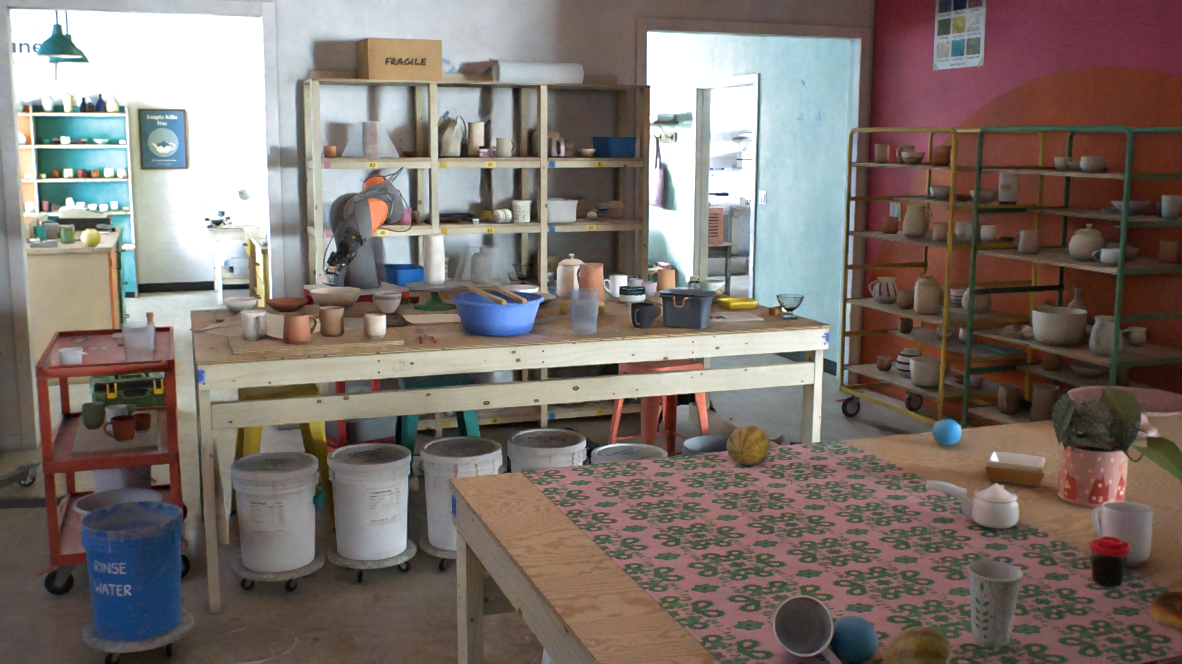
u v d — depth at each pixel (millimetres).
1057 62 5937
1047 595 1894
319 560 4291
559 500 2384
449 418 6424
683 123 10312
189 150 12172
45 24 11529
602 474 2570
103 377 6708
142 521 3805
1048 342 5286
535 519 2268
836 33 7370
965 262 6715
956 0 6671
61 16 11567
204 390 3901
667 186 10713
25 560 4506
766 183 8926
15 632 3850
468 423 5010
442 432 6512
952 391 6173
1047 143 6035
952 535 2182
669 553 2083
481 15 6591
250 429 4702
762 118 8935
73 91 11707
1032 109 6127
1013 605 1691
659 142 10838
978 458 2715
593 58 6856
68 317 7642
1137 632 1751
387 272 6439
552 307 5093
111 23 11734
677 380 4506
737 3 7119
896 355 7411
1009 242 6103
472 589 2453
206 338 4272
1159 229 5369
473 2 6565
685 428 6629
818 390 4731
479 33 6603
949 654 1525
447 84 6286
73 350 4139
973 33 6545
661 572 1991
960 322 5978
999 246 5992
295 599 4150
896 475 2571
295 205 6396
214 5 6089
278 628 3903
